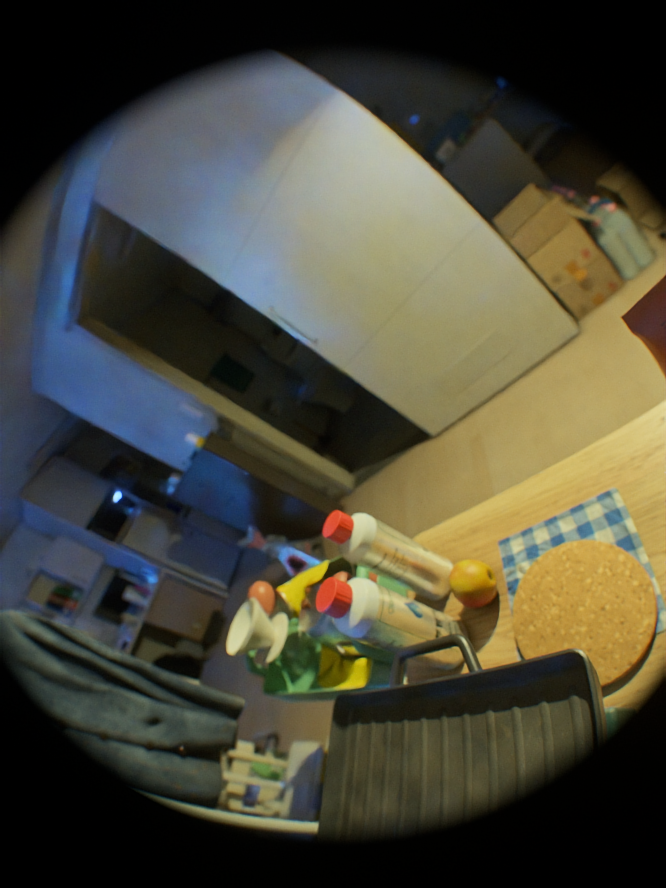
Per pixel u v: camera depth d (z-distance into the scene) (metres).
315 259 1.447
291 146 1.162
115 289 2.372
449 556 0.543
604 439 0.421
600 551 0.348
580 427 1.265
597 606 0.322
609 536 0.356
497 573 0.456
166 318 3.313
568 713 0.207
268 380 3.746
